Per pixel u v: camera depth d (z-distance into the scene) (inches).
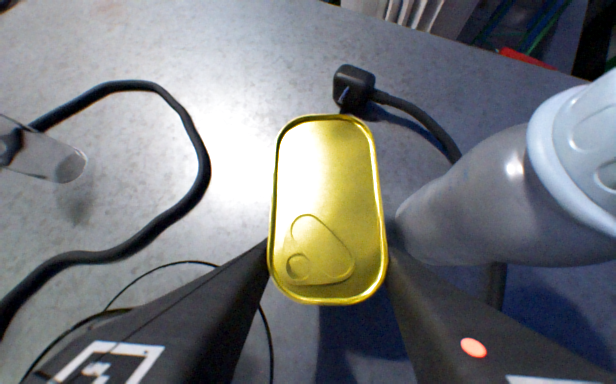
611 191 2.02
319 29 10.80
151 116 9.50
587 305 6.15
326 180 4.57
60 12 12.63
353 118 4.94
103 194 8.30
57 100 10.18
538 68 9.15
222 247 7.33
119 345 1.98
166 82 10.16
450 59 9.62
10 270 7.49
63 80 10.63
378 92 8.06
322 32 10.71
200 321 2.27
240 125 9.05
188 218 7.76
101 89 9.89
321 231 4.20
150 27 11.65
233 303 2.68
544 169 2.39
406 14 42.06
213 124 9.15
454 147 7.44
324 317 6.43
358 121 4.91
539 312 6.16
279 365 6.09
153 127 9.28
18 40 11.95
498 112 8.52
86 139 9.27
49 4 12.98
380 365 5.95
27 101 10.27
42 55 11.38
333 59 10.04
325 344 6.19
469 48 9.77
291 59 10.20
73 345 2.00
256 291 3.50
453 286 2.90
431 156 8.04
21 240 7.85
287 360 6.12
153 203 8.05
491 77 9.14
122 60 10.87
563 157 2.30
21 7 13.05
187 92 9.87
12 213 8.25
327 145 4.86
